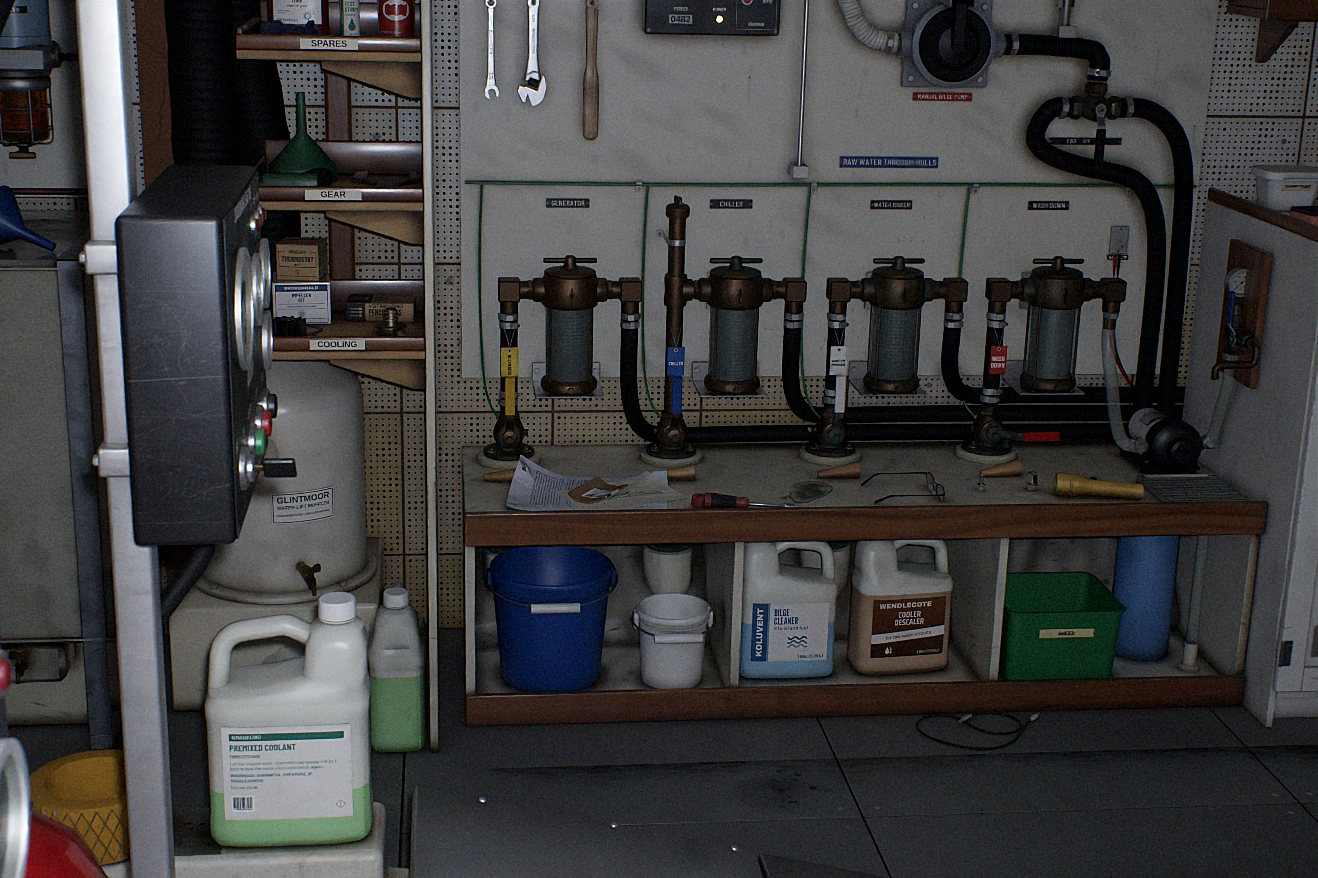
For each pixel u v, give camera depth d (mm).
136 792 1502
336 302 3302
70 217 3380
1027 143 3599
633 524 3266
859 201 3627
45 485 3082
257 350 1519
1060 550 3815
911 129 3598
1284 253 3331
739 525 3289
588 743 3294
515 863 1999
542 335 3630
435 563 3143
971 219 3664
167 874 1527
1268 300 3397
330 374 3359
